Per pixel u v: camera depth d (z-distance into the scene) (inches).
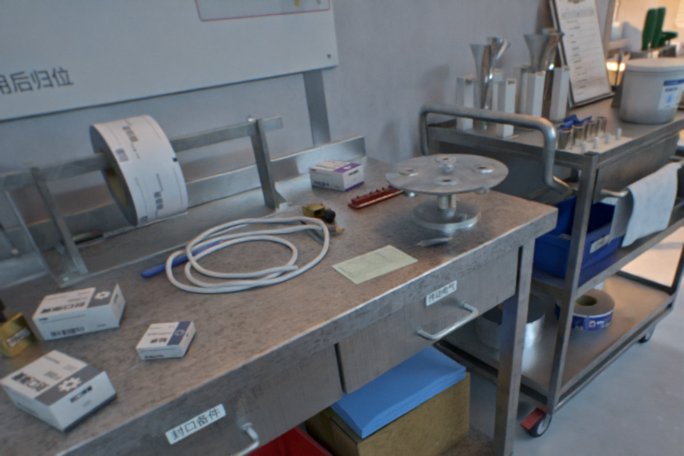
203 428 23.67
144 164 28.47
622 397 66.82
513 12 55.92
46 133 32.31
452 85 54.12
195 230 35.14
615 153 43.14
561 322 50.78
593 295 69.32
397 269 28.93
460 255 30.01
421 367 45.76
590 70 62.25
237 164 41.61
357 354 28.94
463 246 30.98
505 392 44.64
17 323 23.81
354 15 43.35
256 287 28.12
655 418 63.30
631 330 64.87
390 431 42.79
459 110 44.89
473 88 51.89
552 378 55.10
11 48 29.29
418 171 33.21
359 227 34.42
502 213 35.05
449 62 52.57
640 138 45.20
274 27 38.75
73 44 31.08
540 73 50.46
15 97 30.24
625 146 43.87
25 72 30.10
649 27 53.89
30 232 33.29
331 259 30.53
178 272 30.29
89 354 23.56
